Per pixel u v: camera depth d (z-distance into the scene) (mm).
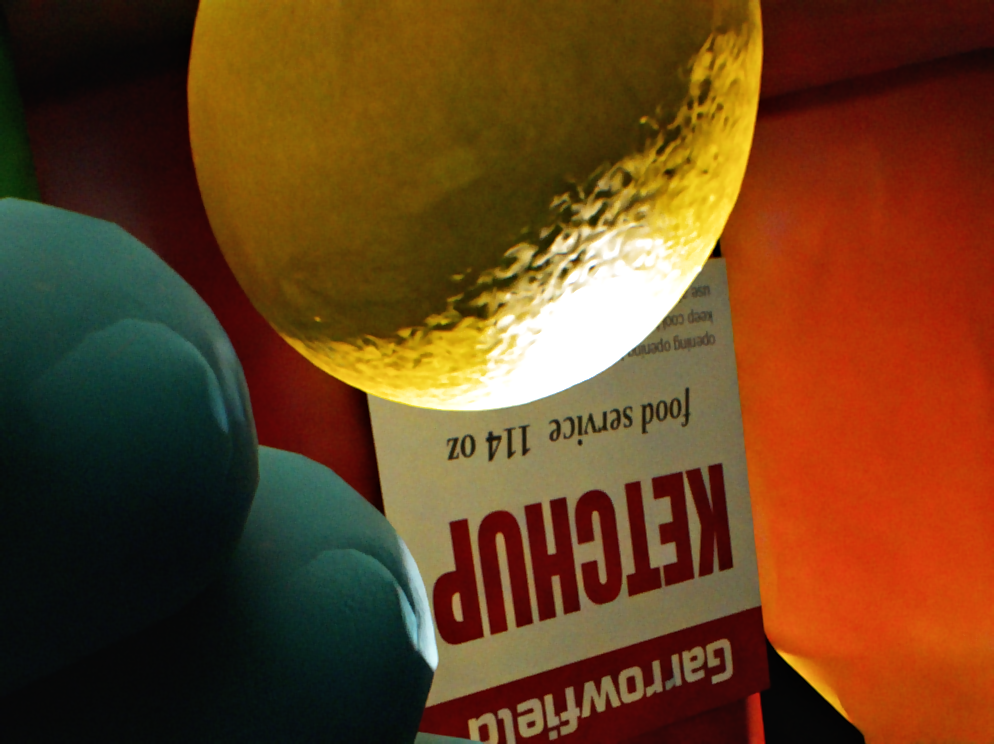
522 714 351
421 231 165
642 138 162
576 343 182
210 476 80
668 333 371
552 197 163
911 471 516
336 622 94
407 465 326
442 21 152
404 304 173
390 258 168
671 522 376
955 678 531
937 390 503
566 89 156
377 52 155
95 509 76
